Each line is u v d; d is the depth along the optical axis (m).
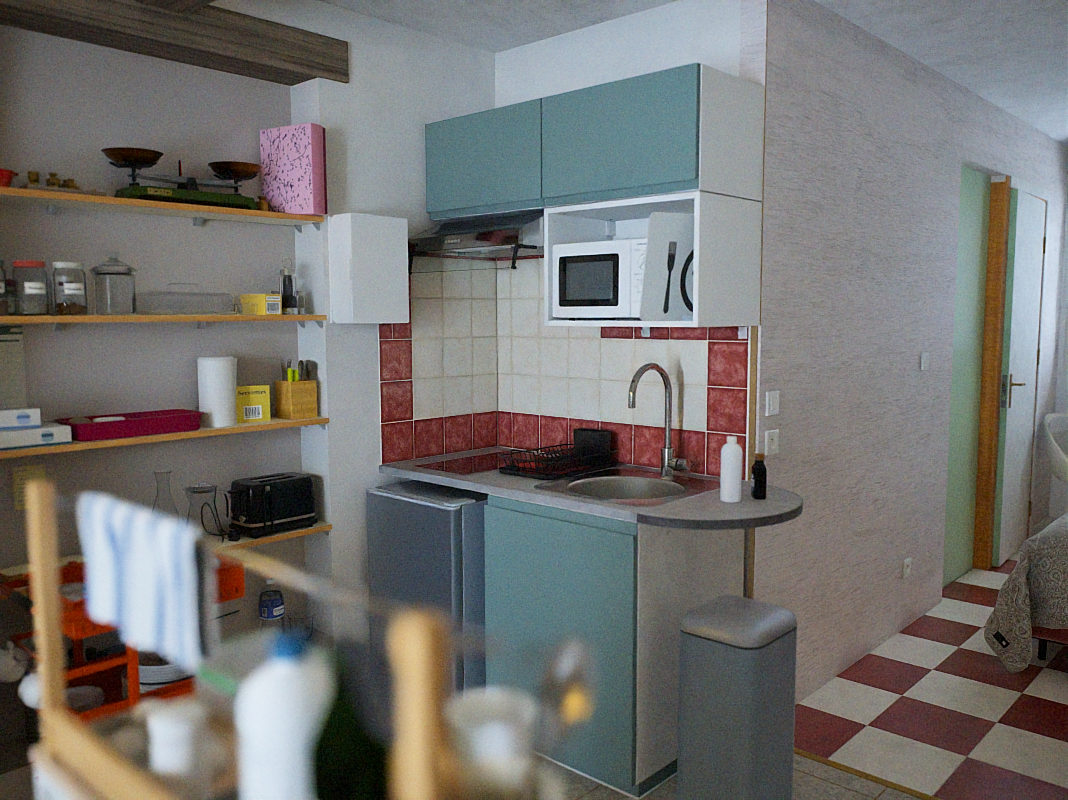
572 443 3.540
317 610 3.336
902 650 3.867
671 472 3.081
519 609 2.882
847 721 3.196
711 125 2.651
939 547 4.431
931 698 3.385
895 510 3.955
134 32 2.594
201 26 2.740
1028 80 4.133
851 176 3.386
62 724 1.065
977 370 4.936
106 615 1.064
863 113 3.428
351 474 3.284
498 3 3.085
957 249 4.557
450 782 0.768
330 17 3.090
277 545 3.279
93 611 1.077
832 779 2.799
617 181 2.800
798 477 3.224
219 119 3.004
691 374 3.135
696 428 3.138
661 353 3.215
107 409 2.796
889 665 3.703
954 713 3.257
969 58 3.772
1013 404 5.129
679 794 2.545
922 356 4.058
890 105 3.614
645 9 3.151
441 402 3.577
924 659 3.766
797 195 3.074
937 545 4.407
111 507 1.030
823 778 2.805
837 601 3.554
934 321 4.162
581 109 2.876
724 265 2.758
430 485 3.333
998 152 4.710
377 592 3.275
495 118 3.142
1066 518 3.855
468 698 0.935
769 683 2.412
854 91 3.355
